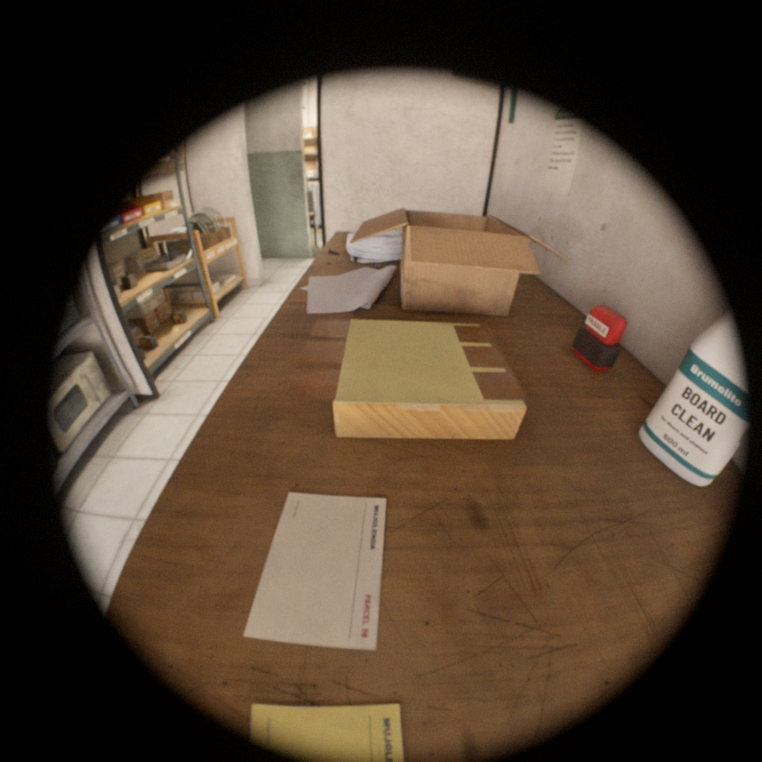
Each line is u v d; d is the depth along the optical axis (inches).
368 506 8.92
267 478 9.49
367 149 38.80
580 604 7.02
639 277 17.15
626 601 7.02
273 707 5.17
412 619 6.72
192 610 6.42
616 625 6.58
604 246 20.12
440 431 10.95
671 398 10.20
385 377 11.29
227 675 5.52
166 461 51.74
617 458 10.96
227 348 83.00
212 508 8.53
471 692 5.63
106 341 51.98
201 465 9.69
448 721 5.22
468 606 6.99
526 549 8.15
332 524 8.43
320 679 5.69
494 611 6.91
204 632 6.10
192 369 74.39
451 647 6.30
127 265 71.30
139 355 58.17
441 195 43.10
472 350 13.26
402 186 42.17
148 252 74.66
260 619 6.45
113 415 59.84
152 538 7.63
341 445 10.75
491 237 17.12
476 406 10.32
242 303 108.67
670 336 15.17
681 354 14.49
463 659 6.12
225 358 78.93
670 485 10.02
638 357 17.66
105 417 52.87
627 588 7.28
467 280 19.25
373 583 7.28
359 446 10.76
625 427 12.39
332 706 5.33
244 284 118.45
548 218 27.42
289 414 11.85
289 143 125.98
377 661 6.03
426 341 13.68
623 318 14.26
